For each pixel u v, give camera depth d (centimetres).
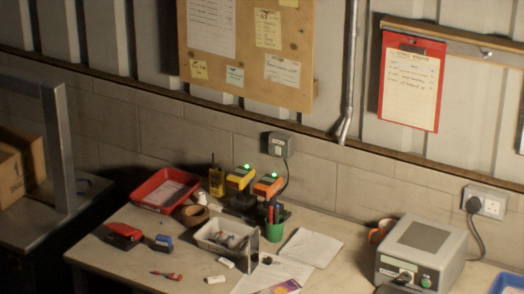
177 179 409.3
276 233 370.8
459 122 352.7
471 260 362.8
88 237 376.1
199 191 403.4
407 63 342.8
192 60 389.9
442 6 336.6
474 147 355.5
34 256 394.8
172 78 410.2
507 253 359.5
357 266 361.4
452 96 349.6
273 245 372.1
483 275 357.3
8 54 441.7
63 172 396.4
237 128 395.8
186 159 416.7
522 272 359.9
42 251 398.4
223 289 349.8
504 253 360.1
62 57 434.8
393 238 346.6
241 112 395.9
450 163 361.9
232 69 382.1
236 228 376.0
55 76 433.3
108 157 439.2
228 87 387.0
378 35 353.4
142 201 388.8
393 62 345.4
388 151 370.2
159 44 404.6
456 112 351.5
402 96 349.5
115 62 420.8
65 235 409.2
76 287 374.9
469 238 364.7
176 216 388.2
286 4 357.4
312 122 384.1
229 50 378.9
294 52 364.8
